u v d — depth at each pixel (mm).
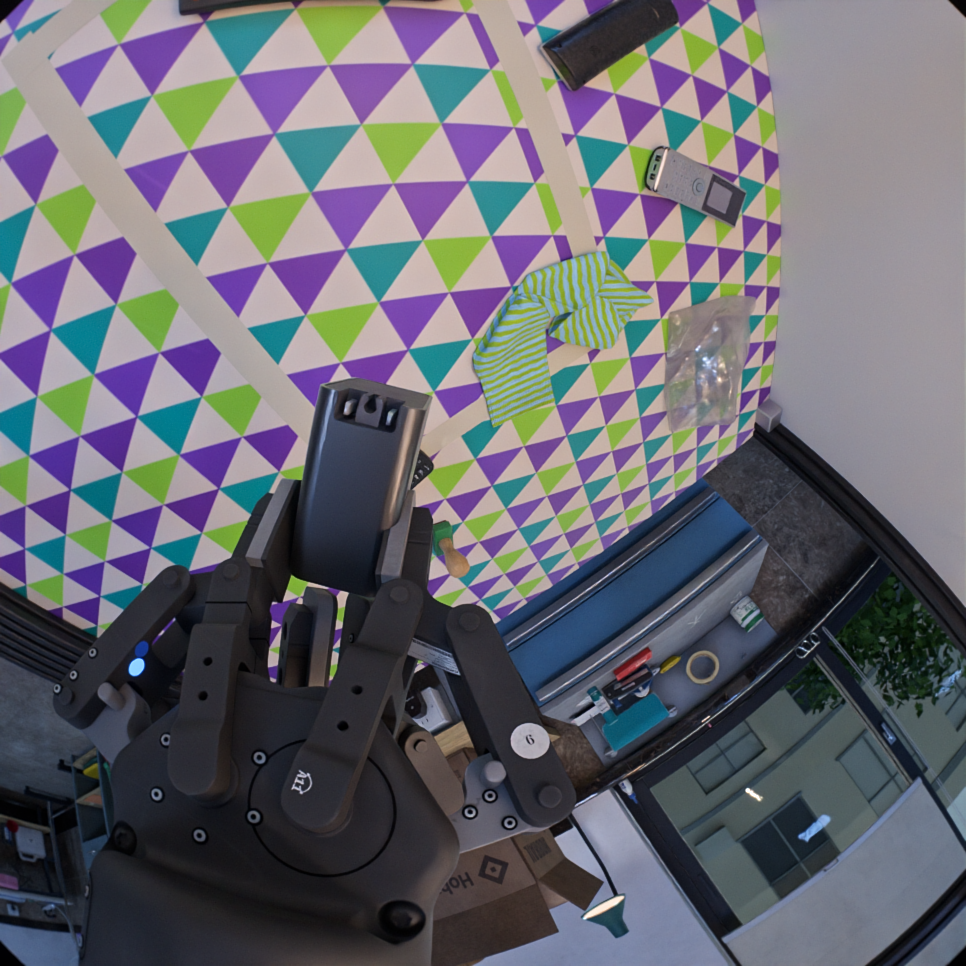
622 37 237
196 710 81
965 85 115
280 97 207
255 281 286
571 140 311
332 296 323
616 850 1074
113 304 238
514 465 539
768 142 374
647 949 827
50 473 276
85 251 203
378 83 228
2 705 1111
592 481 633
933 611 474
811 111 300
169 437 325
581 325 431
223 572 113
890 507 549
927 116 179
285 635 139
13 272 175
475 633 112
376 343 366
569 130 304
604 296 420
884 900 589
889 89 195
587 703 1135
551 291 403
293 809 68
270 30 169
